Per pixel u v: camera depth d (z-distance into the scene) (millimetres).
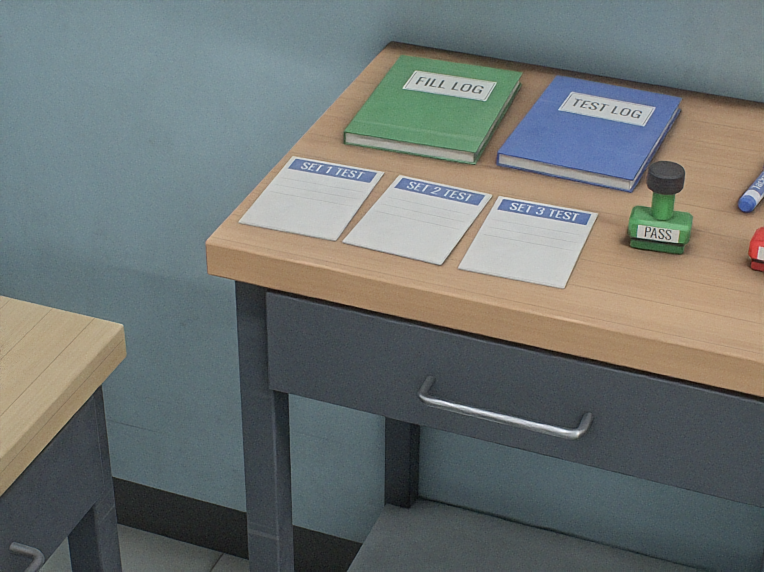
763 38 1807
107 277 2366
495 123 1788
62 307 2432
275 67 2067
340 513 2443
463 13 1928
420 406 1588
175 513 2579
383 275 1526
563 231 1592
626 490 2216
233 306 2305
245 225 1602
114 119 2208
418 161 1718
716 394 1452
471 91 1825
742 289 1510
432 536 2252
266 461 1731
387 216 1614
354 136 1744
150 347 2408
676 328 1454
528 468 2260
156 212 2267
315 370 1614
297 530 2496
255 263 1567
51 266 2396
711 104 1838
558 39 1900
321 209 1625
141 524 2623
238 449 2452
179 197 2237
